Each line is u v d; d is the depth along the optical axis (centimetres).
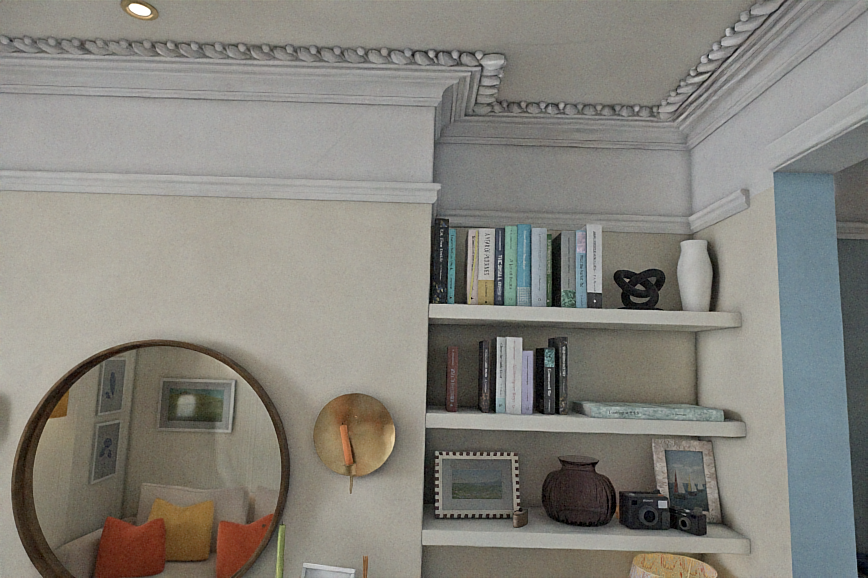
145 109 178.5
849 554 145.8
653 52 158.3
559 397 175.7
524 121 202.1
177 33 155.8
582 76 172.6
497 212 203.4
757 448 161.8
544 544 163.3
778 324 153.9
